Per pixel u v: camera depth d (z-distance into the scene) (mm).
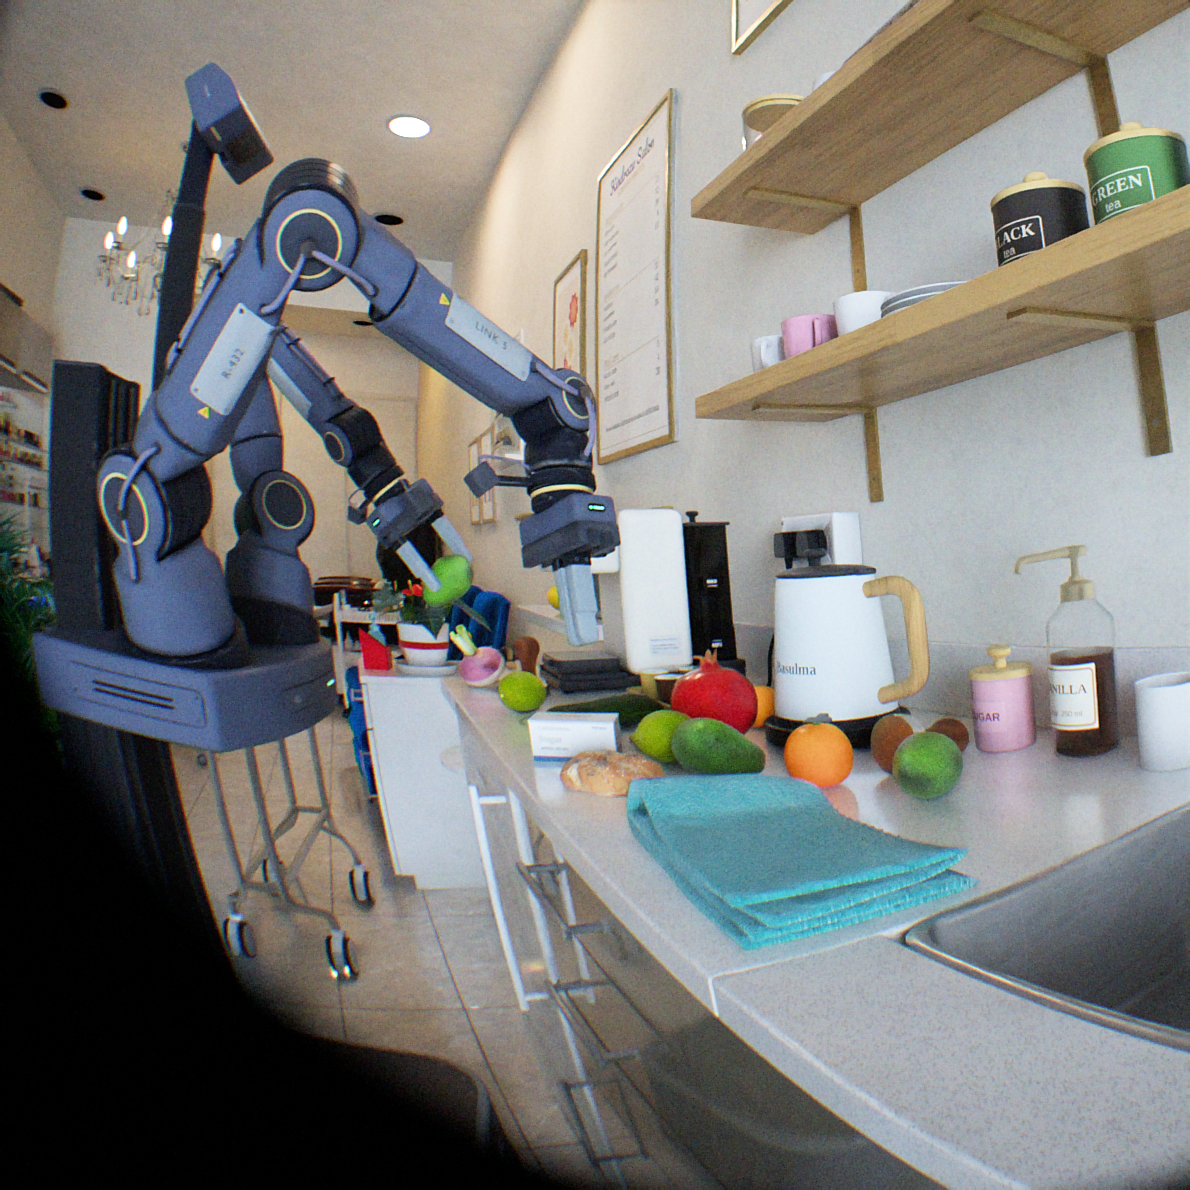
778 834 492
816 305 1307
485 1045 1058
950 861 432
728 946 348
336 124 3406
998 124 1009
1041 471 900
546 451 771
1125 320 770
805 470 1290
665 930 364
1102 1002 410
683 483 1669
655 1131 466
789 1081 290
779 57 1497
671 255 1798
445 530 1059
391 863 1988
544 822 572
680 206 1807
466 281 4595
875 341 815
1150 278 650
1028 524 906
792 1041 250
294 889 1559
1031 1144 164
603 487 2101
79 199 3453
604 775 636
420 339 682
